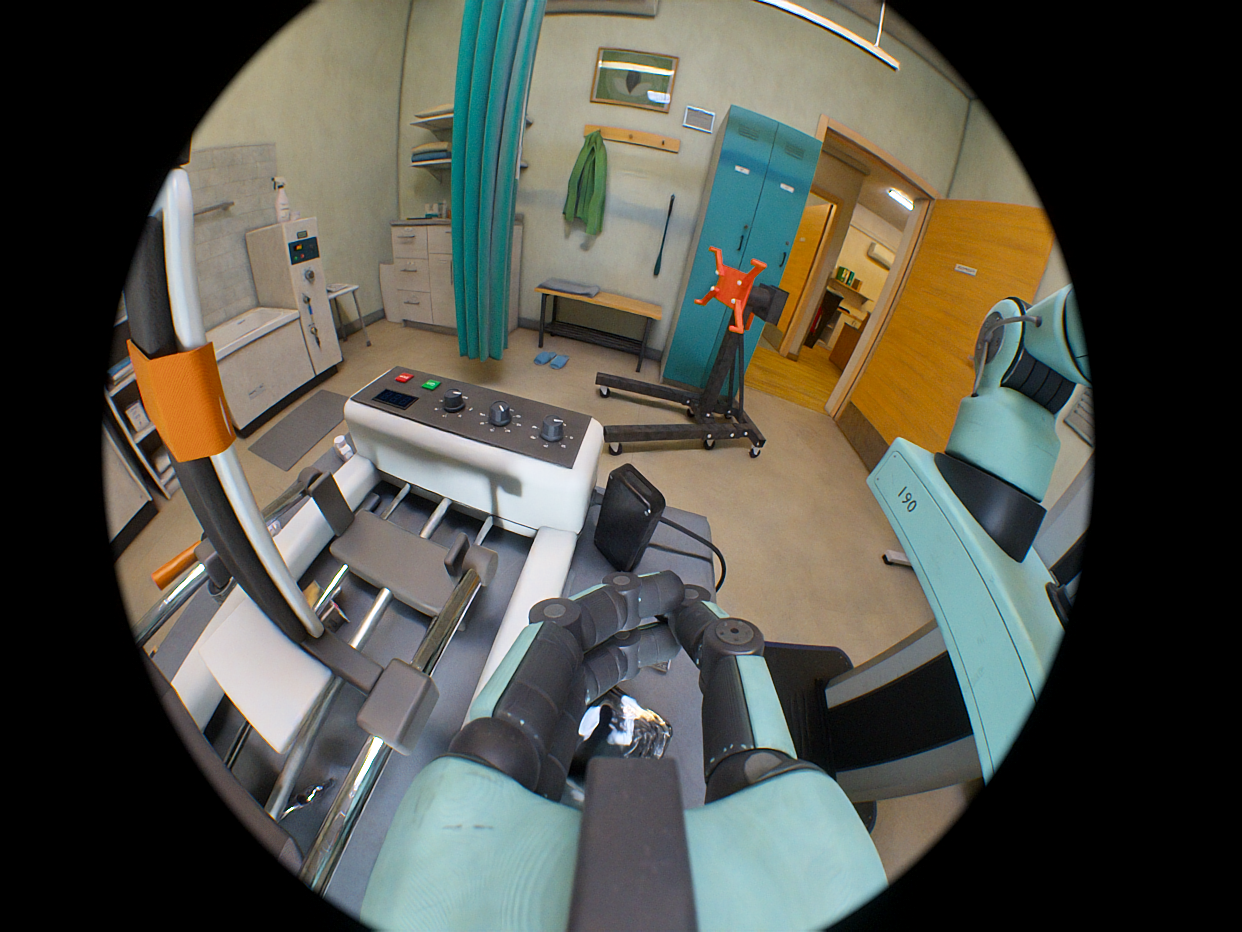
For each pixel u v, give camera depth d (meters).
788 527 1.288
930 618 0.909
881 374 1.845
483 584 0.193
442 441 0.274
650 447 1.575
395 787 0.135
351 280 1.922
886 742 0.286
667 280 2.154
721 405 1.790
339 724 0.154
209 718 0.082
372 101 1.282
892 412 1.687
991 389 0.174
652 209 1.877
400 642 0.226
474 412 0.304
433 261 1.900
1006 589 0.106
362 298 2.107
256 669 0.087
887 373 1.775
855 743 0.349
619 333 2.486
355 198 1.627
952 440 0.229
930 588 0.187
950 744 0.170
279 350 1.109
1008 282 0.666
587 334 2.347
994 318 0.165
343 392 1.467
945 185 1.027
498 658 0.199
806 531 1.284
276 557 0.081
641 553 0.308
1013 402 0.147
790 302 3.659
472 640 0.247
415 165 1.641
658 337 2.433
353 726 0.158
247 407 0.978
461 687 0.213
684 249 1.993
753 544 1.181
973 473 0.182
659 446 1.596
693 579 0.341
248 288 1.067
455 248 1.217
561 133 1.652
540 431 0.299
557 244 2.154
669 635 0.143
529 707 0.066
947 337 1.183
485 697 0.068
